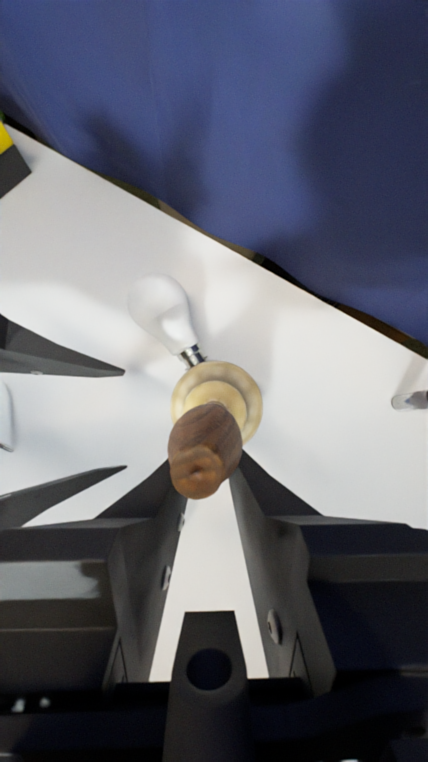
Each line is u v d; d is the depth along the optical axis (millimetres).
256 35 152
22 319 256
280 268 525
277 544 57
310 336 285
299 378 270
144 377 253
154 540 65
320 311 295
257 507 71
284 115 181
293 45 150
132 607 53
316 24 140
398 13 124
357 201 198
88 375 147
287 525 51
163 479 82
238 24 151
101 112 251
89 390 244
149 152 265
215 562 216
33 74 244
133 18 178
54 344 126
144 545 58
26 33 215
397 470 254
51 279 271
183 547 216
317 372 274
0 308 257
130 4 172
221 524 224
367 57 141
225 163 226
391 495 246
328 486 242
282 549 54
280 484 80
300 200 228
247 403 183
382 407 270
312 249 258
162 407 247
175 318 225
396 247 214
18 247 278
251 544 78
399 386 279
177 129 224
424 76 133
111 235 294
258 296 292
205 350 267
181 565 213
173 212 1119
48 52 221
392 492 247
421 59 130
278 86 168
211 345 270
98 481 122
